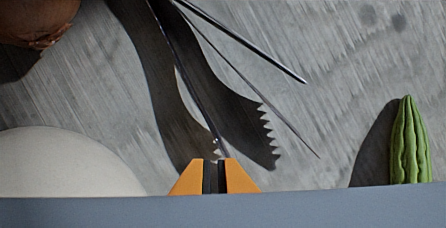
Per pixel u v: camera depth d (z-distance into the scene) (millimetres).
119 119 268
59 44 250
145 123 273
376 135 316
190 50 273
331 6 292
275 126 296
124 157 273
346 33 298
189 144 283
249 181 93
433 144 330
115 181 193
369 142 315
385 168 322
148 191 280
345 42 299
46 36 212
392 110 316
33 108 252
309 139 303
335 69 300
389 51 308
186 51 273
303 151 304
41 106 253
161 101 274
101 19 255
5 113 247
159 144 277
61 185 164
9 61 243
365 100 309
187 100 278
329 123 305
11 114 248
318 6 290
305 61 294
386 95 313
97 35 256
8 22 185
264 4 281
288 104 296
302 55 293
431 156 331
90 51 257
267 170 299
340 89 303
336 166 312
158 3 263
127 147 272
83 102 260
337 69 301
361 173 318
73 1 212
